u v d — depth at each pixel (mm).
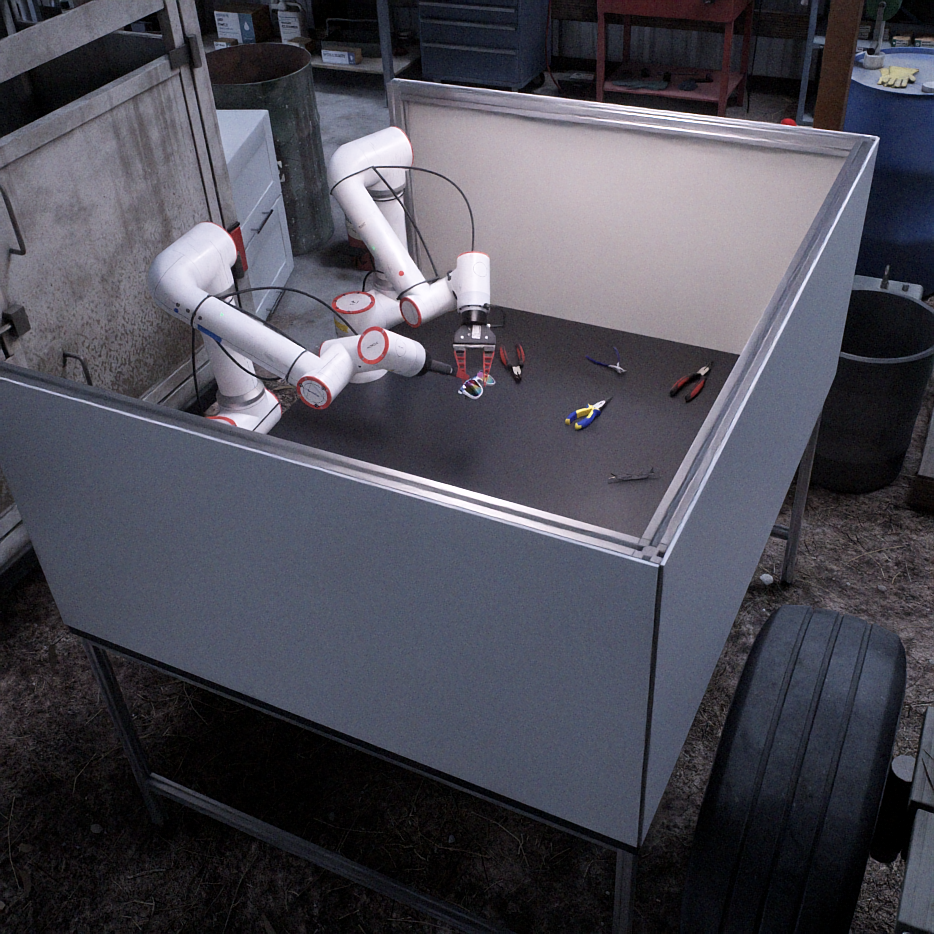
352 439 2800
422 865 2689
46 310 2952
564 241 3059
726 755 2028
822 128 3667
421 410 2886
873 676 2065
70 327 3048
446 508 1566
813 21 5706
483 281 2612
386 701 1934
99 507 1993
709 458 1618
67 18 2792
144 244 3245
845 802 1930
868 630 2231
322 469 1647
